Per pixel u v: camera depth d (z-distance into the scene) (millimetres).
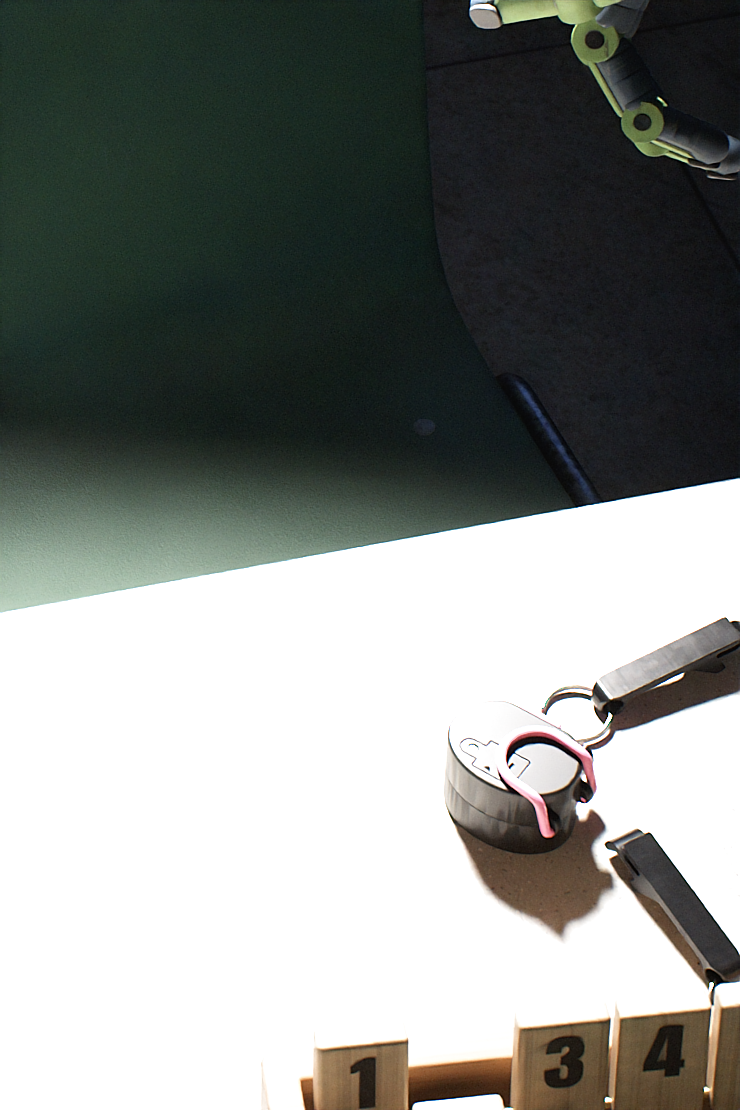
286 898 1068
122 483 1605
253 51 1591
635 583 1159
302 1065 980
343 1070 952
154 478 1607
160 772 1108
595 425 2215
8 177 1585
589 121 2445
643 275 2320
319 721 1121
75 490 1603
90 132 1586
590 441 2205
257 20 1583
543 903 1061
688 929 1038
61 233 1610
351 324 1664
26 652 1150
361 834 1085
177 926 1062
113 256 1625
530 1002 1034
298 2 1584
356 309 1667
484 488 1588
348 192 1648
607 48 1063
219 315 1654
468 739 1070
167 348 1648
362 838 1084
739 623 1131
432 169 2415
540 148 2426
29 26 1547
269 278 1657
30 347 1633
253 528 1581
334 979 1044
